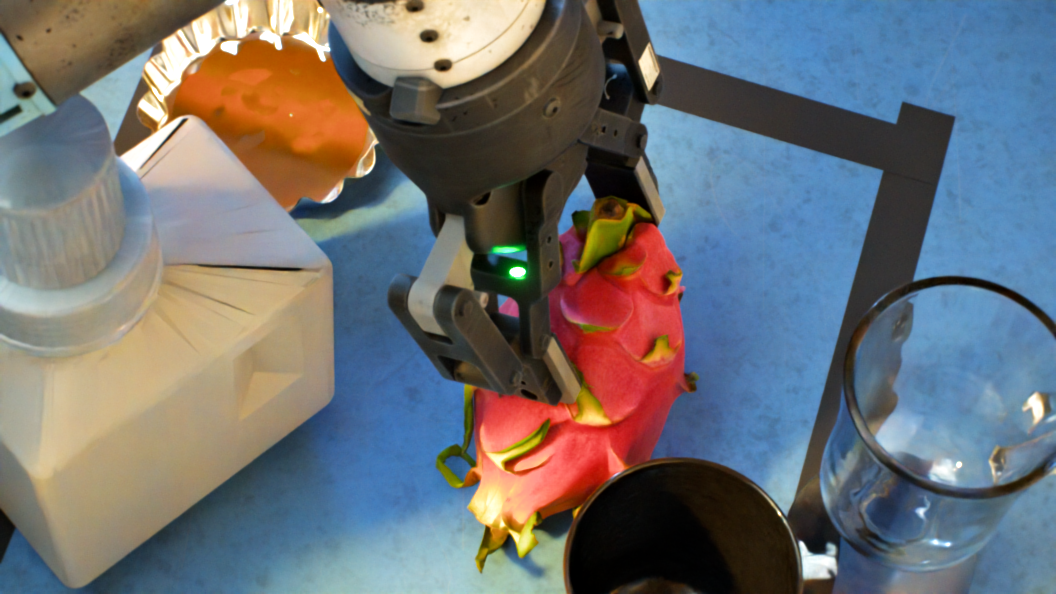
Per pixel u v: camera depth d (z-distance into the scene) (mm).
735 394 975
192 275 820
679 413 971
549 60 756
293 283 841
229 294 828
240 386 872
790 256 1002
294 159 1006
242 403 886
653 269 898
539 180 810
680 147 1020
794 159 1021
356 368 971
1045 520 961
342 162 1007
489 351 816
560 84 766
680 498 897
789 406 975
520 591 936
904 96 1037
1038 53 1049
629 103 877
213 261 825
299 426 959
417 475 953
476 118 756
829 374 981
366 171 992
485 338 812
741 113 1028
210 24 1021
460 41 738
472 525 946
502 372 827
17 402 806
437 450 958
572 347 892
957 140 1029
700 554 922
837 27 1049
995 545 955
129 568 931
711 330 986
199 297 821
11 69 668
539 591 937
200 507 943
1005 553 954
